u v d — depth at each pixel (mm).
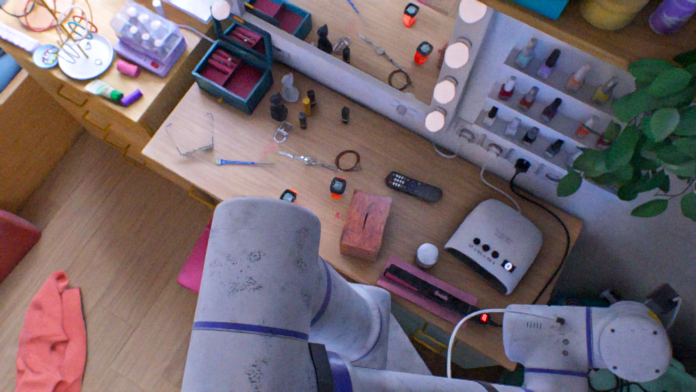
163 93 1668
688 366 2035
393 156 1620
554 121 1192
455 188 1589
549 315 945
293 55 1549
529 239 1445
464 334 1461
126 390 2123
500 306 1484
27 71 1887
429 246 1488
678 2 736
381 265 1518
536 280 1506
